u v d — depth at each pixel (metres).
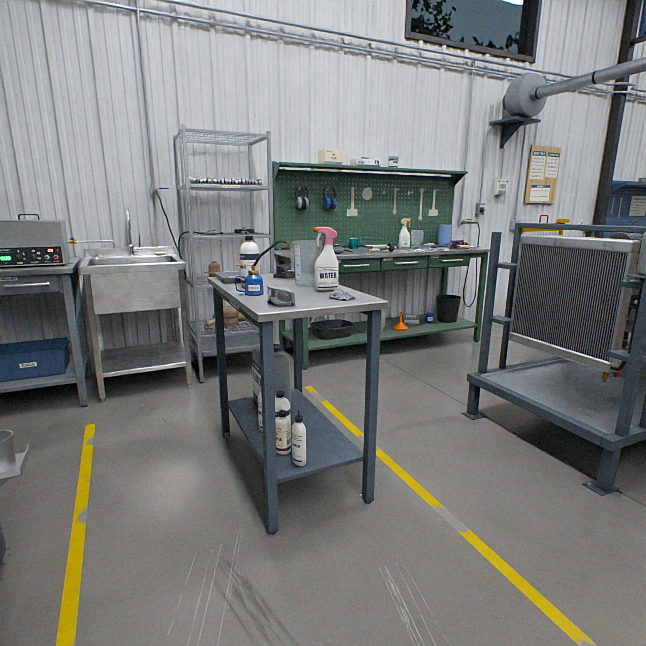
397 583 1.485
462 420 2.639
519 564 1.567
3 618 1.353
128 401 2.883
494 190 4.578
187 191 2.843
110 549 1.629
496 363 3.626
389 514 1.822
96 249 3.144
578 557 1.599
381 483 2.028
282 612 1.376
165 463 2.181
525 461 2.210
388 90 3.856
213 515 1.812
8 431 1.350
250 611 1.379
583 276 2.082
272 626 1.330
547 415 2.167
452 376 3.338
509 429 2.534
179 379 3.259
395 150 4.023
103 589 1.457
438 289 4.618
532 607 1.397
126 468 2.138
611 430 2.015
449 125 4.205
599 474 1.977
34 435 2.446
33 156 2.897
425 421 2.625
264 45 3.343
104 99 2.990
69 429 2.514
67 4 2.794
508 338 2.687
